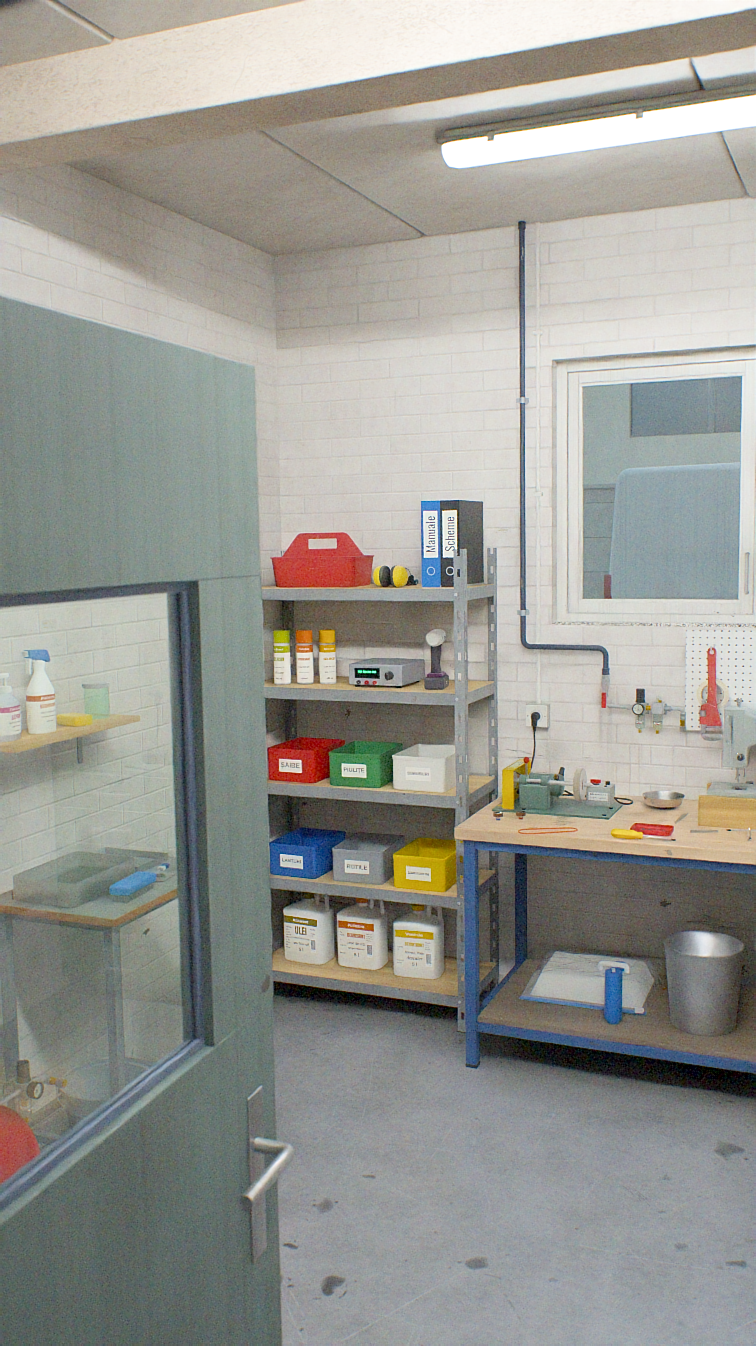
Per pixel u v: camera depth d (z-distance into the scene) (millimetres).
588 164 3789
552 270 4491
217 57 2699
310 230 4523
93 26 2727
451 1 2480
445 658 4829
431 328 4699
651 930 4623
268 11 2640
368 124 3388
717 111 3143
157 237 4147
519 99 3214
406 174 3860
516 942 4744
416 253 4689
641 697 4474
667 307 4345
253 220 4368
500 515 4674
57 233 3653
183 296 4309
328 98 2687
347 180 3914
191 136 2923
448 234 4631
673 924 4587
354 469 4892
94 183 3814
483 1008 4310
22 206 3504
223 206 4178
